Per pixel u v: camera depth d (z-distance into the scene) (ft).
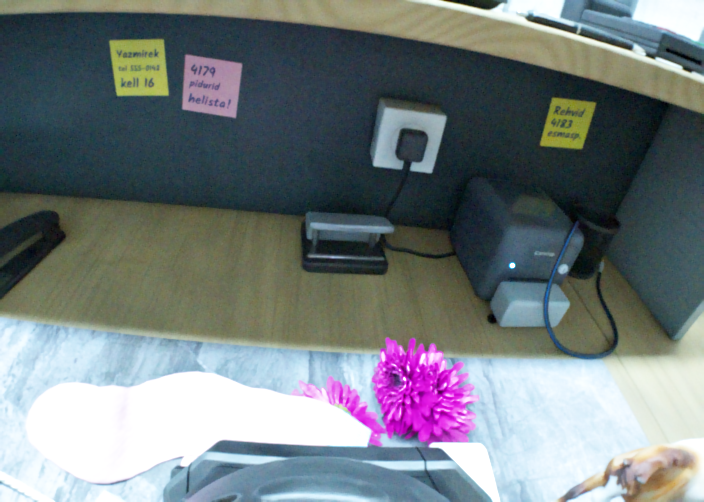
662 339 1.716
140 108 1.778
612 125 1.884
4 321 1.304
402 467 0.445
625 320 1.799
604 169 2.034
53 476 0.932
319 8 0.881
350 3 0.876
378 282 1.796
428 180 2.059
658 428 1.301
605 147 1.957
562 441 1.236
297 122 1.860
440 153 1.972
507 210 1.619
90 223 1.855
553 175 2.054
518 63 1.711
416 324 1.616
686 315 1.653
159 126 1.836
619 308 1.870
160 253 1.752
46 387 1.139
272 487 0.208
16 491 0.874
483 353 1.531
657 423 1.325
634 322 1.795
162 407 1.161
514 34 0.918
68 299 1.452
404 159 1.728
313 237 1.855
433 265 1.952
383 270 1.818
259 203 2.107
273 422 1.092
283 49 1.663
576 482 1.116
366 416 1.250
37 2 0.816
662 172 1.857
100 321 1.396
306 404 1.120
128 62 1.648
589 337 1.673
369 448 0.511
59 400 1.107
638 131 1.901
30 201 1.935
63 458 0.971
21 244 1.491
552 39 0.923
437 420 1.211
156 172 1.976
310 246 1.853
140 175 1.980
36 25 1.509
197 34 1.604
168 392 1.206
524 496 1.074
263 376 1.320
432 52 1.685
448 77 1.751
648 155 1.956
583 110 1.838
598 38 1.009
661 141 1.863
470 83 1.768
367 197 2.108
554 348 1.595
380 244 1.940
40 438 1.000
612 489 0.699
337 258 1.804
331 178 2.037
